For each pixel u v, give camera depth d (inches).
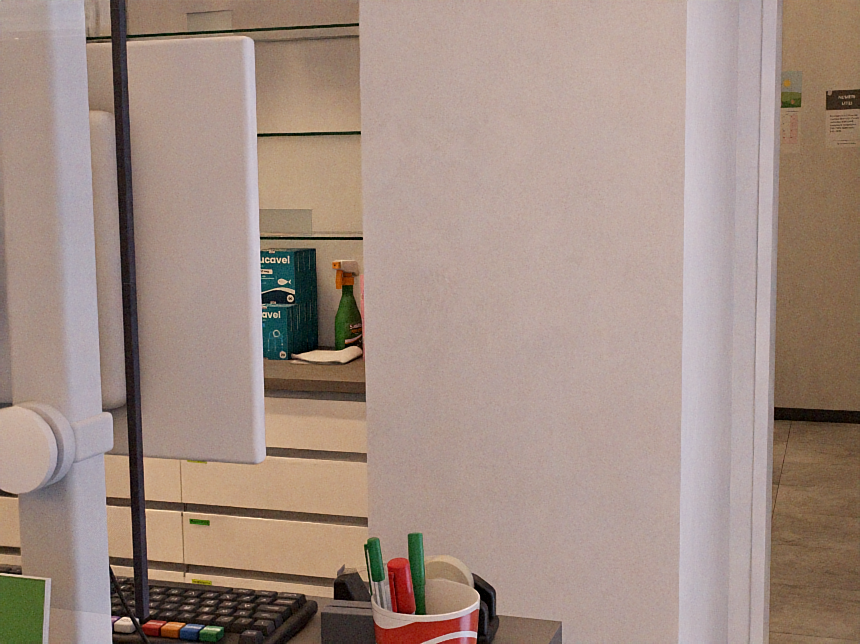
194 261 37.36
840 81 255.39
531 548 79.12
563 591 78.79
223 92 36.41
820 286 261.41
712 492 95.82
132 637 44.11
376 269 80.16
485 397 78.88
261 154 122.98
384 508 81.99
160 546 110.12
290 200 122.59
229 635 44.15
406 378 80.41
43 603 26.70
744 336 110.45
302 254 117.66
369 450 81.83
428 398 80.10
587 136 74.89
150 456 38.71
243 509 107.79
